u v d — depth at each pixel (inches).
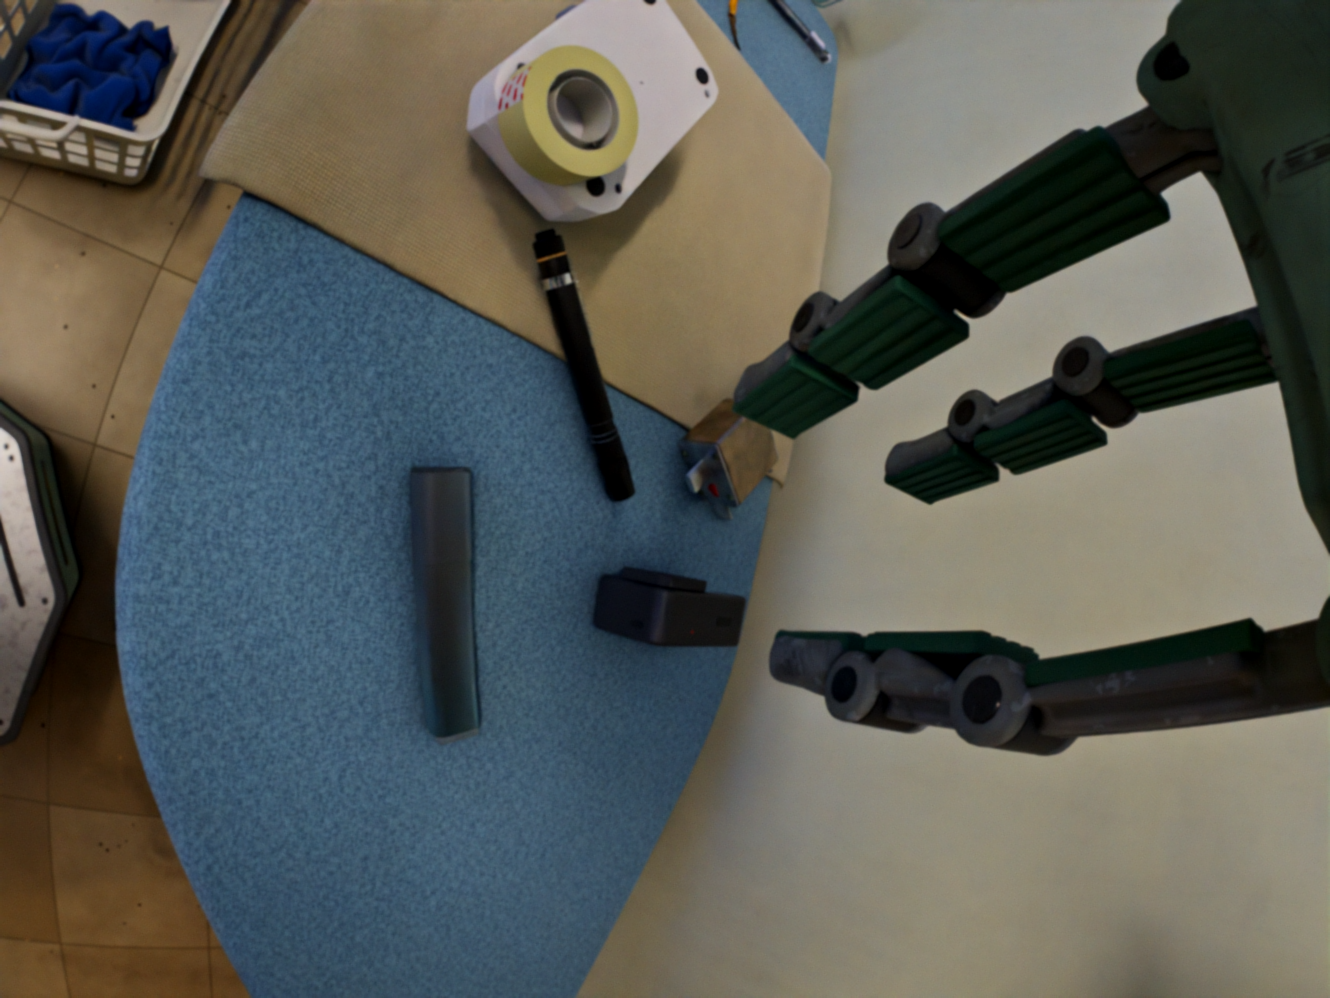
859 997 12.49
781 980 14.00
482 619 9.92
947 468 6.05
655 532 13.20
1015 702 3.00
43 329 21.74
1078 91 15.19
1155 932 8.70
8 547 15.83
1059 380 4.68
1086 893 10.17
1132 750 10.71
